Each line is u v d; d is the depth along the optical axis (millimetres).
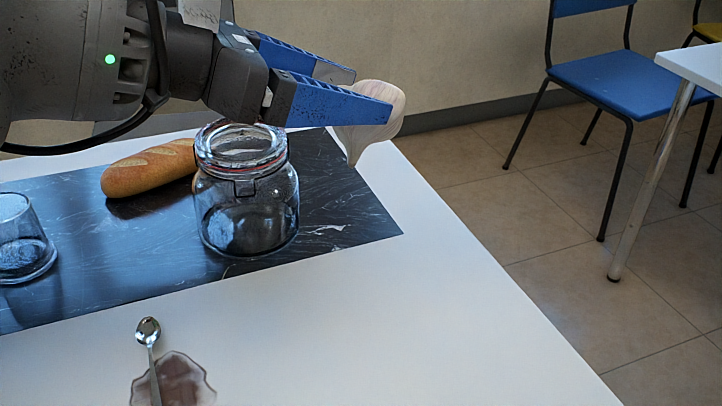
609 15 2613
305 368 668
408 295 765
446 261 820
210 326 712
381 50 2256
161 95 368
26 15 300
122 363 665
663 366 1597
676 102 1496
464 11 2304
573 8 1977
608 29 2658
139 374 654
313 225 873
